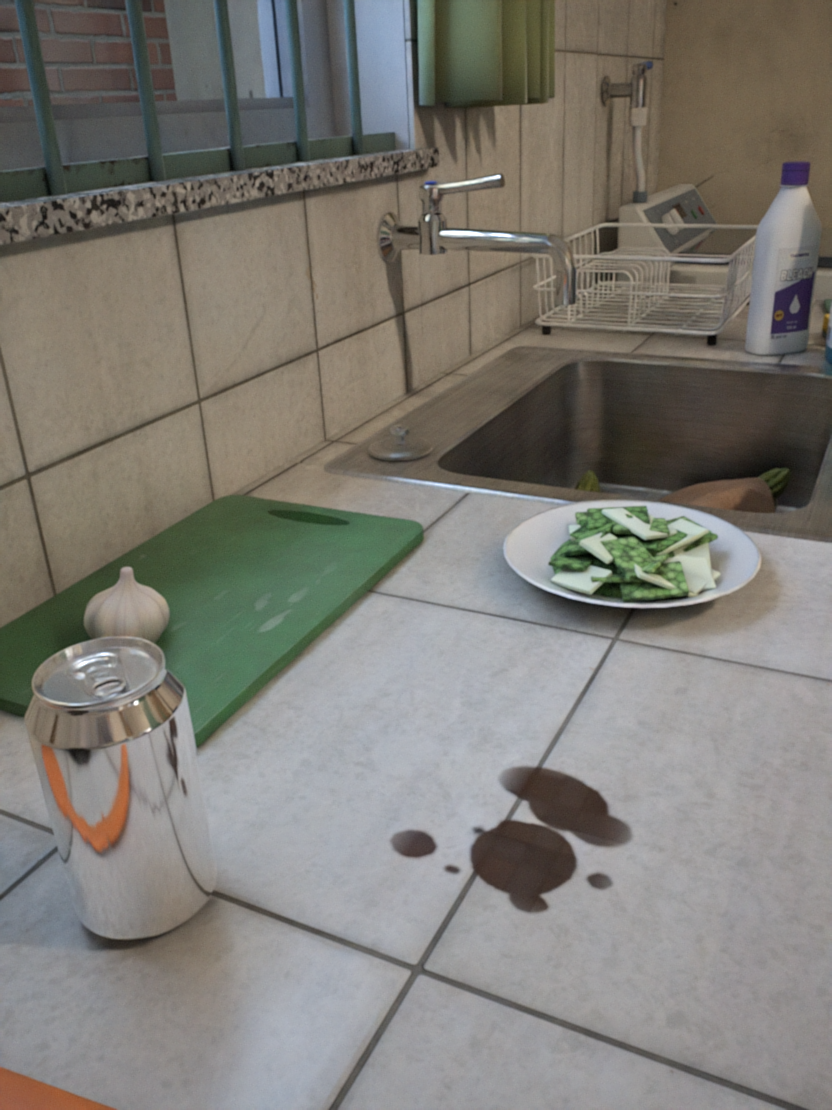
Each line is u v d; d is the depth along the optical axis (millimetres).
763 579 716
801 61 1981
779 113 2037
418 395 1206
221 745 558
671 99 2120
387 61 1112
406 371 1209
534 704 582
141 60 754
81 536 755
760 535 786
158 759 391
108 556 786
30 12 654
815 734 542
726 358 1306
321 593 703
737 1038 370
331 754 546
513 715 573
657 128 2133
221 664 619
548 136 1522
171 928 423
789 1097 347
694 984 394
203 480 881
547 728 559
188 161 834
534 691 595
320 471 970
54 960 420
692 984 394
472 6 1061
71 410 725
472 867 461
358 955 415
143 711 384
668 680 599
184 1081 364
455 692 598
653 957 407
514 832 480
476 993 395
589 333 1477
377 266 1104
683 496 1176
